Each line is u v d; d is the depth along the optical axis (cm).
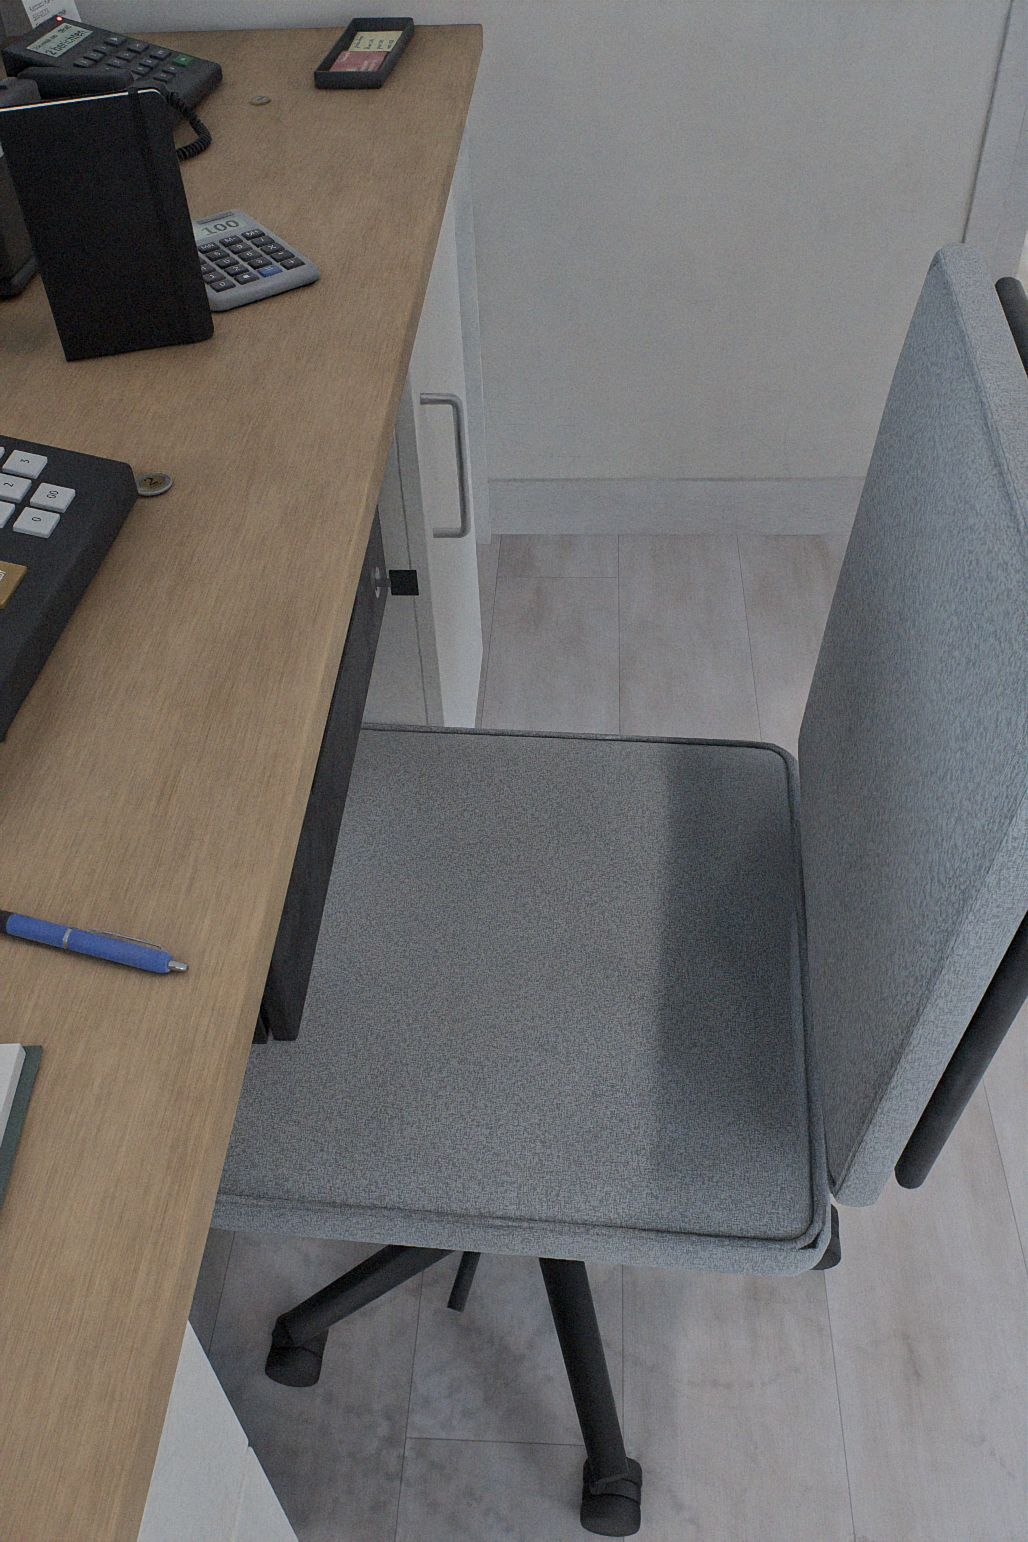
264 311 105.9
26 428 93.7
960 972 61.9
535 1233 81.6
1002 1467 112.2
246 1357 121.3
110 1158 51.8
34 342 103.4
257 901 61.1
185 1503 51.6
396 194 122.7
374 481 88.7
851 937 76.9
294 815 66.4
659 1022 90.4
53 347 102.7
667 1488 112.0
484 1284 125.5
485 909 99.5
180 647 75.0
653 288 186.5
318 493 86.1
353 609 85.5
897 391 81.2
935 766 63.5
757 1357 119.6
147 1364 46.0
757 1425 115.4
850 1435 114.5
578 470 207.9
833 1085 79.9
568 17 162.9
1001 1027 67.0
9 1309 47.6
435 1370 119.8
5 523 77.4
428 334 119.8
